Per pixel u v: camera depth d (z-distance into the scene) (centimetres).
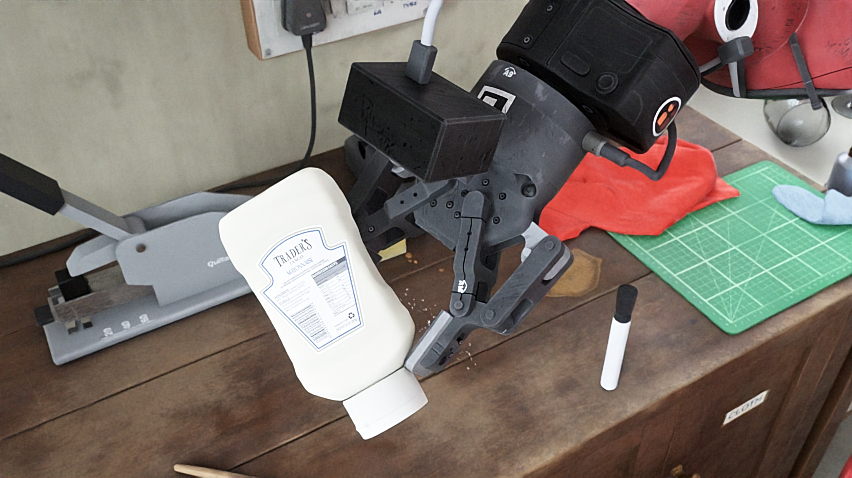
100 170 99.7
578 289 92.7
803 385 109.0
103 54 91.8
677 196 102.4
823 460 166.9
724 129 119.0
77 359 85.1
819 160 119.3
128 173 101.9
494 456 75.3
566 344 86.1
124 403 80.7
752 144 115.8
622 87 40.0
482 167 37.9
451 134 34.7
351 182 109.7
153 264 85.4
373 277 42.8
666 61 39.9
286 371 83.7
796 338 90.8
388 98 36.0
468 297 42.1
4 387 82.5
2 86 88.0
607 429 77.8
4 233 97.7
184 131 102.7
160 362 84.9
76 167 97.8
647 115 40.5
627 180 108.4
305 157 108.0
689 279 93.4
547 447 76.0
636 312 89.7
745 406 103.8
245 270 43.2
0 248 98.6
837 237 99.0
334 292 42.3
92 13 88.6
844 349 109.4
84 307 84.7
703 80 54.0
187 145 104.0
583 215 102.5
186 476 74.0
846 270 94.3
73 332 86.1
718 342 86.1
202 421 78.8
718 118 128.8
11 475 74.3
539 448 75.9
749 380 99.4
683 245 98.2
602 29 40.9
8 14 84.3
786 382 107.1
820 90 50.5
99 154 98.4
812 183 108.2
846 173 108.6
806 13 48.6
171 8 92.9
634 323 88.4
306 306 42.4
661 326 88.0
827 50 48.9
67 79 91.3
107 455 75.9
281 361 84.8
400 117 35.7
